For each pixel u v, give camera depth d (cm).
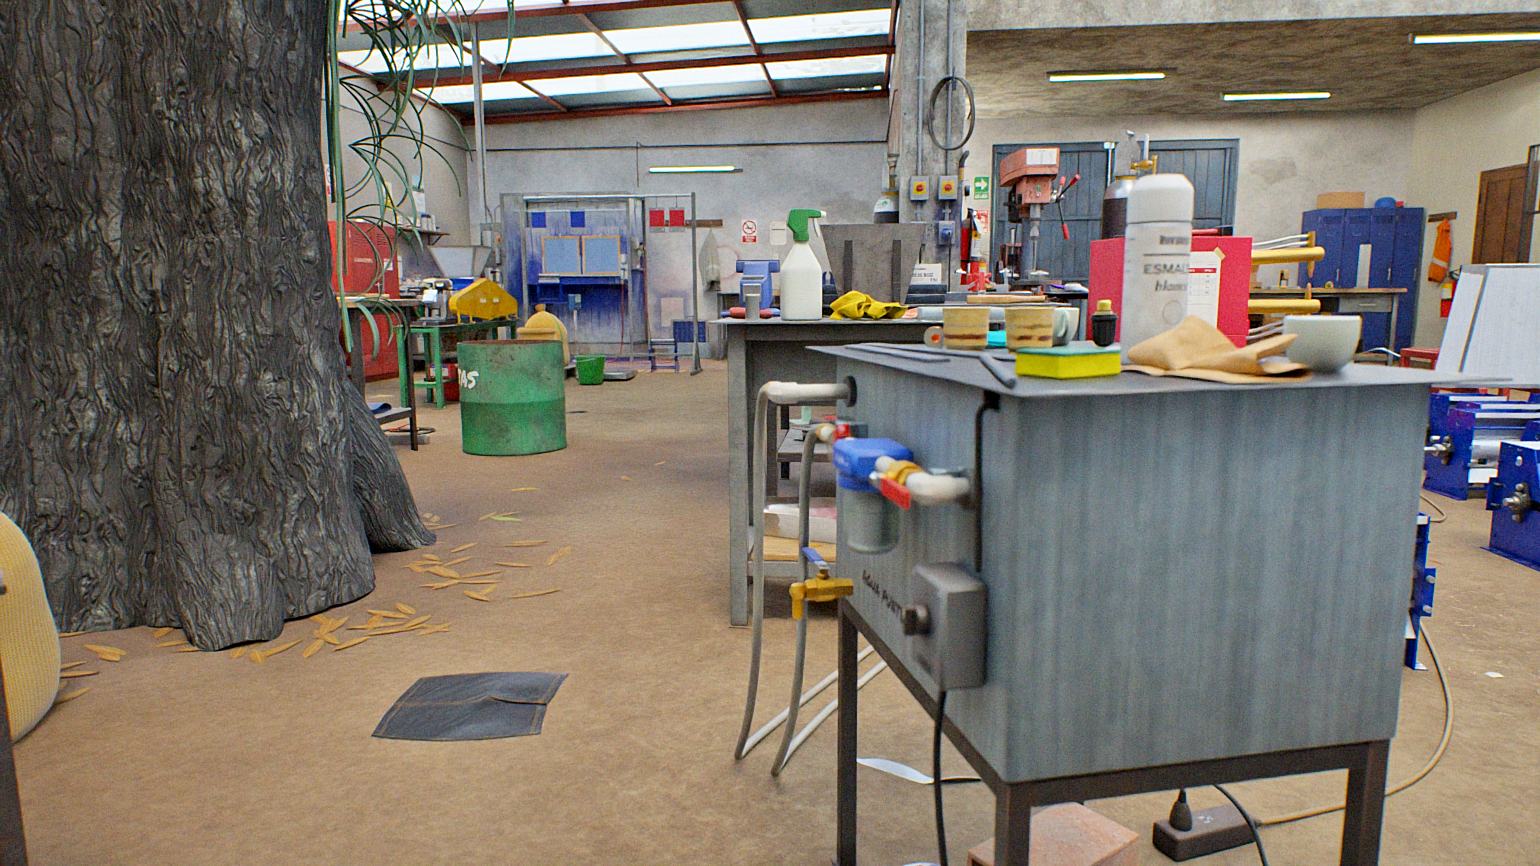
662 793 163.8
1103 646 82.3
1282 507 83.9
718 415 661.3
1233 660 85.2
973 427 86.5
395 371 972.4
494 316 783.1
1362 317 989.9
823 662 221.0
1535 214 919.6
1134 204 98.6
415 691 205.6
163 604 246.8
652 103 1209.3
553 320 941.2
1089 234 1192.5
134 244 241.9
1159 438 80.4
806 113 1192.1
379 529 311.5
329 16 248.3
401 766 173.7
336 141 254.9
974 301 350.8
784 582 281.8
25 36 228.3
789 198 1209.9
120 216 240.4
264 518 250.3
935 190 536.4
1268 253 336.7
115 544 247.6
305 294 254.3
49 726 190.7
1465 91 1024.7
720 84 1125.3
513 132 1232.6
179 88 231.9
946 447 93.2
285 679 213.2
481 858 145.3
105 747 181.7
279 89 242.4
